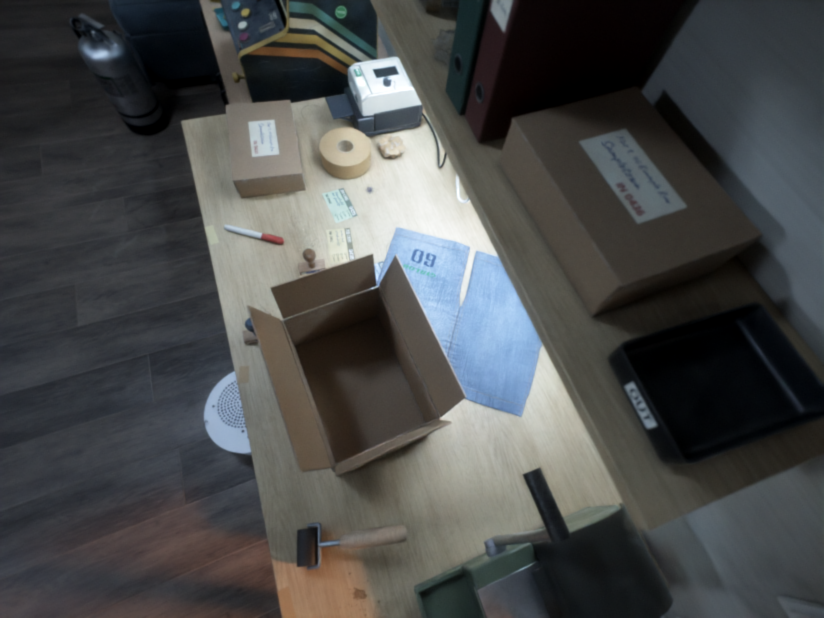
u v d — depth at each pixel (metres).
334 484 0.813
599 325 0.461
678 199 0.452
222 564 1.471
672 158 0.477
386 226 1.069
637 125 0.494
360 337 0.936
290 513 0.786
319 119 1.198
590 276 0.440
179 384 1.703
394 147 1.144
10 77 2.270
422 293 0.995
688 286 0.493
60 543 1.464
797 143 0.434
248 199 1.065
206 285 1.889
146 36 2.076
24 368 1.682
